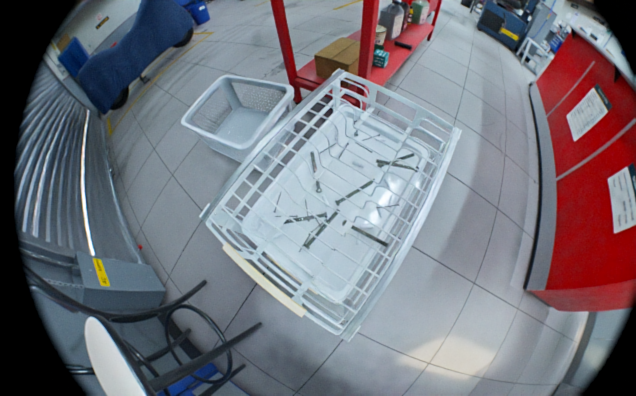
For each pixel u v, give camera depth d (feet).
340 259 1.627
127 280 1.549
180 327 2.121
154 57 4.560
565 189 1.905
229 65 4.476
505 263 2.419
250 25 5.710
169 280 2.429
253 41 4.982
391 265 1.155
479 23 5.887
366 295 1.140
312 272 1.464
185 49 5.680
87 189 1.870
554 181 2.307
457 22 6.239
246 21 6.012
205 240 2.716
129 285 1.518
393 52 3.383
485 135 3.381
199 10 6.161
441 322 2.194
